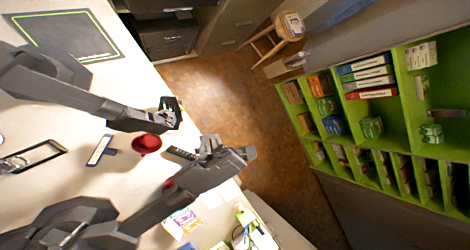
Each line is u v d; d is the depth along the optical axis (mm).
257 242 700
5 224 445
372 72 1036
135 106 551
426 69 1046
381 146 1295
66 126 481
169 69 1438
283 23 1171
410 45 927
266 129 1944
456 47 912
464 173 1226
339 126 1621
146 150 538
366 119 1369
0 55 169
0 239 432
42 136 461
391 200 1538
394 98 1295
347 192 1946
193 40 1187
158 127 356
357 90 1257
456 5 975
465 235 1142
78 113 490
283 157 2097
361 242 2417
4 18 413
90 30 483
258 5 913
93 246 251
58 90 217
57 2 451
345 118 1769
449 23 1034
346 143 1517
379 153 1374
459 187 1190
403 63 911
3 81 180
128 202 567
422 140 1107
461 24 653
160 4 646
